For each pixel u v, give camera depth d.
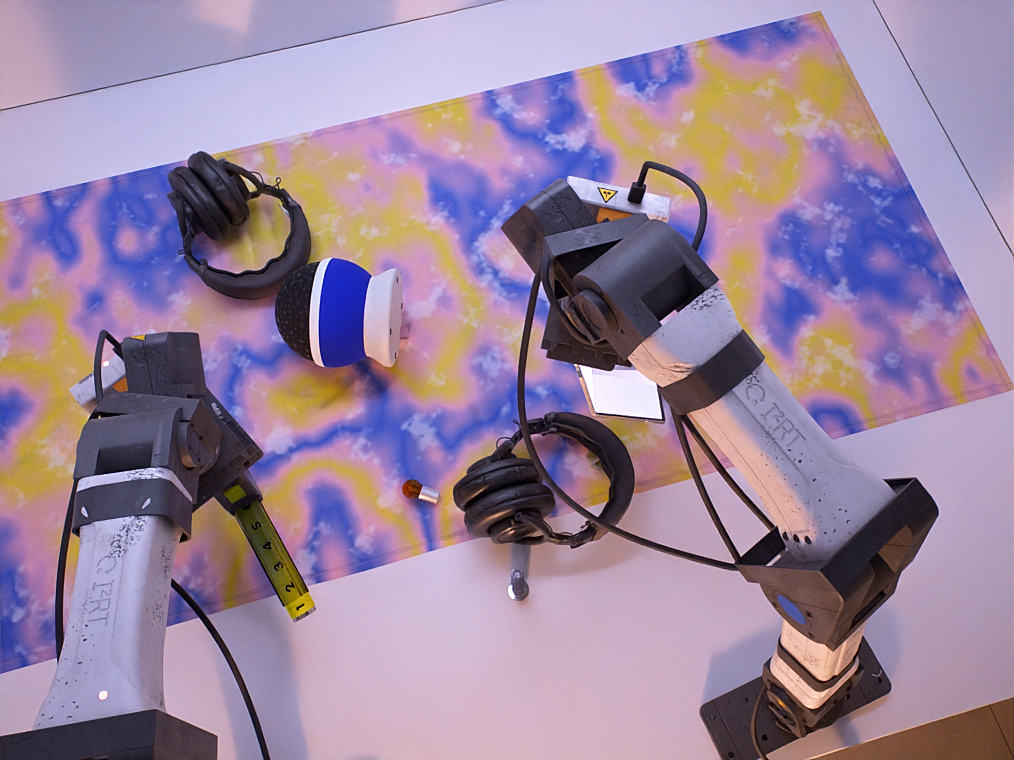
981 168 1.157
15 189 1.194
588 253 0.622
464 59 1.266
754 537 1.011
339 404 1.075
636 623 0.978
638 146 1.208
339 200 1.182
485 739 0.936
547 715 0.944
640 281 0.565
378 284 1.008
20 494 1.039
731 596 0.987
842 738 0.933
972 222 1.159
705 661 0.962
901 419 1.060
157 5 1.156
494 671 0.961
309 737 0.939
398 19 1.285
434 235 1.160
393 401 1.076
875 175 1.186
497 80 1.252
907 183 1.181
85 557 0.585
